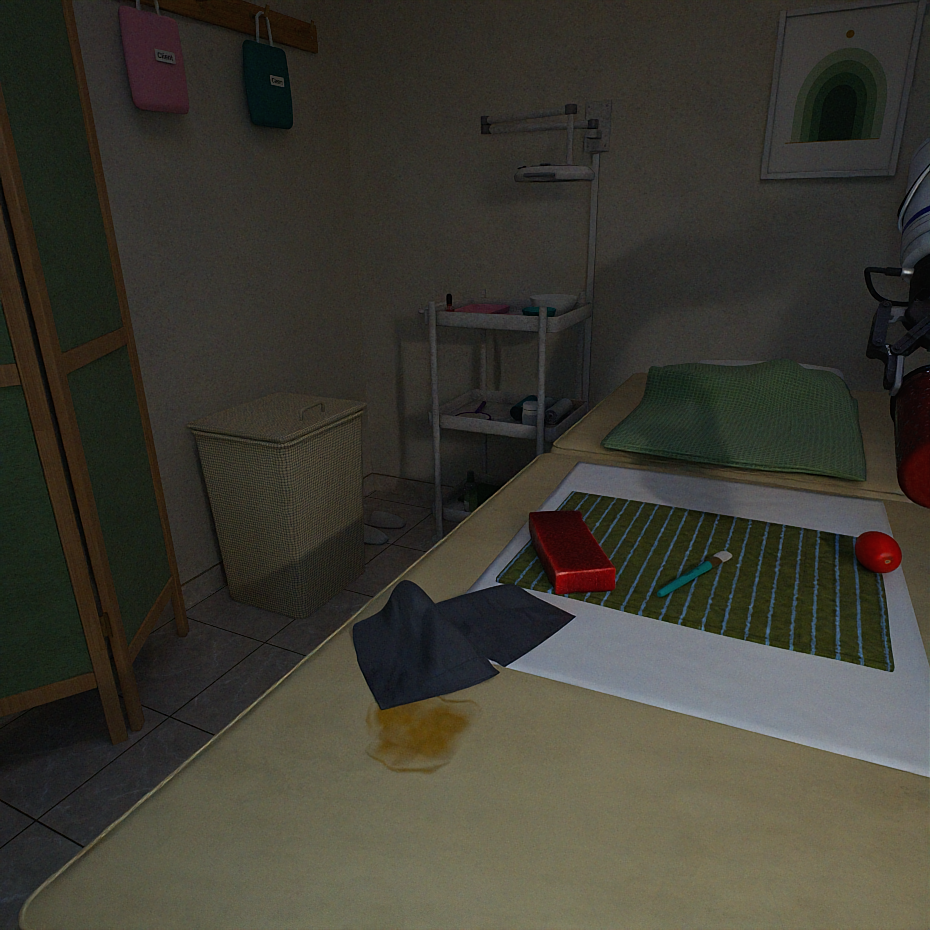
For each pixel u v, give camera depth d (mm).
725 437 1312
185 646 1921
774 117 1894
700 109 1977
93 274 1501
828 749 589
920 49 1722
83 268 1454
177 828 528
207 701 1702
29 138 1262
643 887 475
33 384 1278
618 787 557
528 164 2242
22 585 1377
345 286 2604
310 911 463
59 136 1378
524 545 956
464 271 2464
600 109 2082
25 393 1275
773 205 1974
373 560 2375
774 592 821
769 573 863
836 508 1053
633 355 2293
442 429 2724
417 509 2773
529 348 2449
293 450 1846
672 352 2233
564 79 2111
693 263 2118
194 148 1905
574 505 1070
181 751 1545
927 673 682
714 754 588
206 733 1598
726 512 1046
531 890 474
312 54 2268
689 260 2121
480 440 2663
